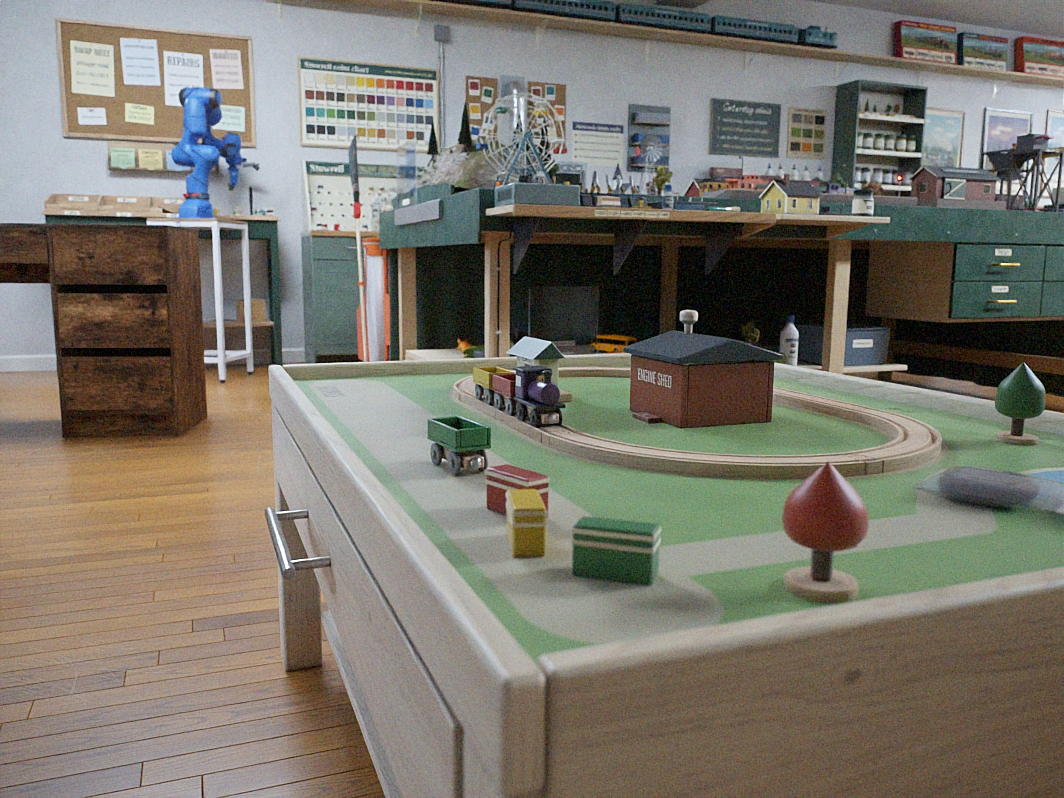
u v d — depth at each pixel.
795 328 3.379
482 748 0.363
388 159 5.578
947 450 0.865
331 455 0.742
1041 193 3.520
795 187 2.714
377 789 1.062
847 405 1.065
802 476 0.745
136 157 5.041
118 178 5.030
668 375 0.985
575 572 0.506
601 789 0.358
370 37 5.428
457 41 5.630
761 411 1.004
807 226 3.000
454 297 4.043
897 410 1.102
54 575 1.770
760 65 6.479
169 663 1.388
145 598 1.654
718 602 0.470
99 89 4.918
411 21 5.505
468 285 4.091
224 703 1.264
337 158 5.462
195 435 3.195
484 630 0.380
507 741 0.340
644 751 0.364
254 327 5.428
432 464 0.785
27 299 4.951
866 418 1.002
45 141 4.870
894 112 6.966
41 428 3.301
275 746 1.154
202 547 1.950
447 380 1.345
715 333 4.609
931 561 0.539
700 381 0.967
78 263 3.040
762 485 0.721
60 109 4.874
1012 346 4.238
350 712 1.242
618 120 6.124
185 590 1.695
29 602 1.629
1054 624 0.448
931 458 0.820
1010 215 3.338
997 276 3.362
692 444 0.883
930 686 0.421
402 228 3.490
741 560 0.538
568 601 0.470
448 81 5.646
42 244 3.018
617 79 6.076
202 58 5.088
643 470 0.770
